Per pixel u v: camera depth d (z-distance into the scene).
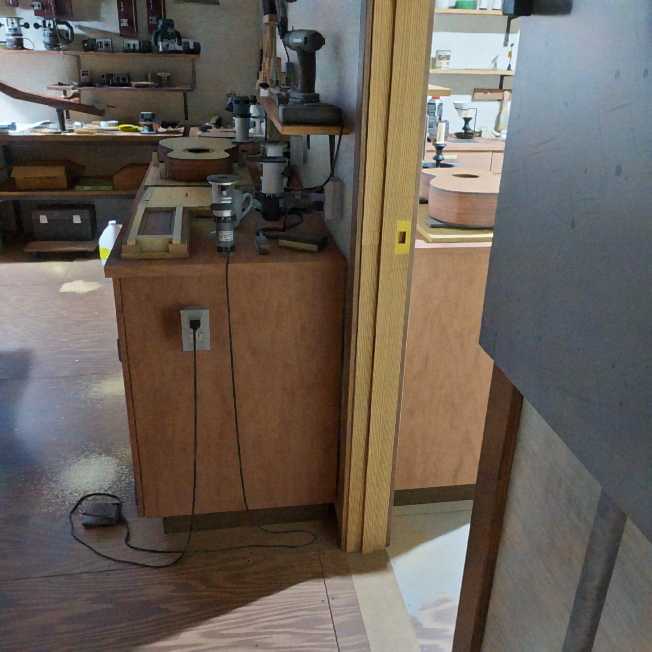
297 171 2.777
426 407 2.026
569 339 0.449
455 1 3.649
